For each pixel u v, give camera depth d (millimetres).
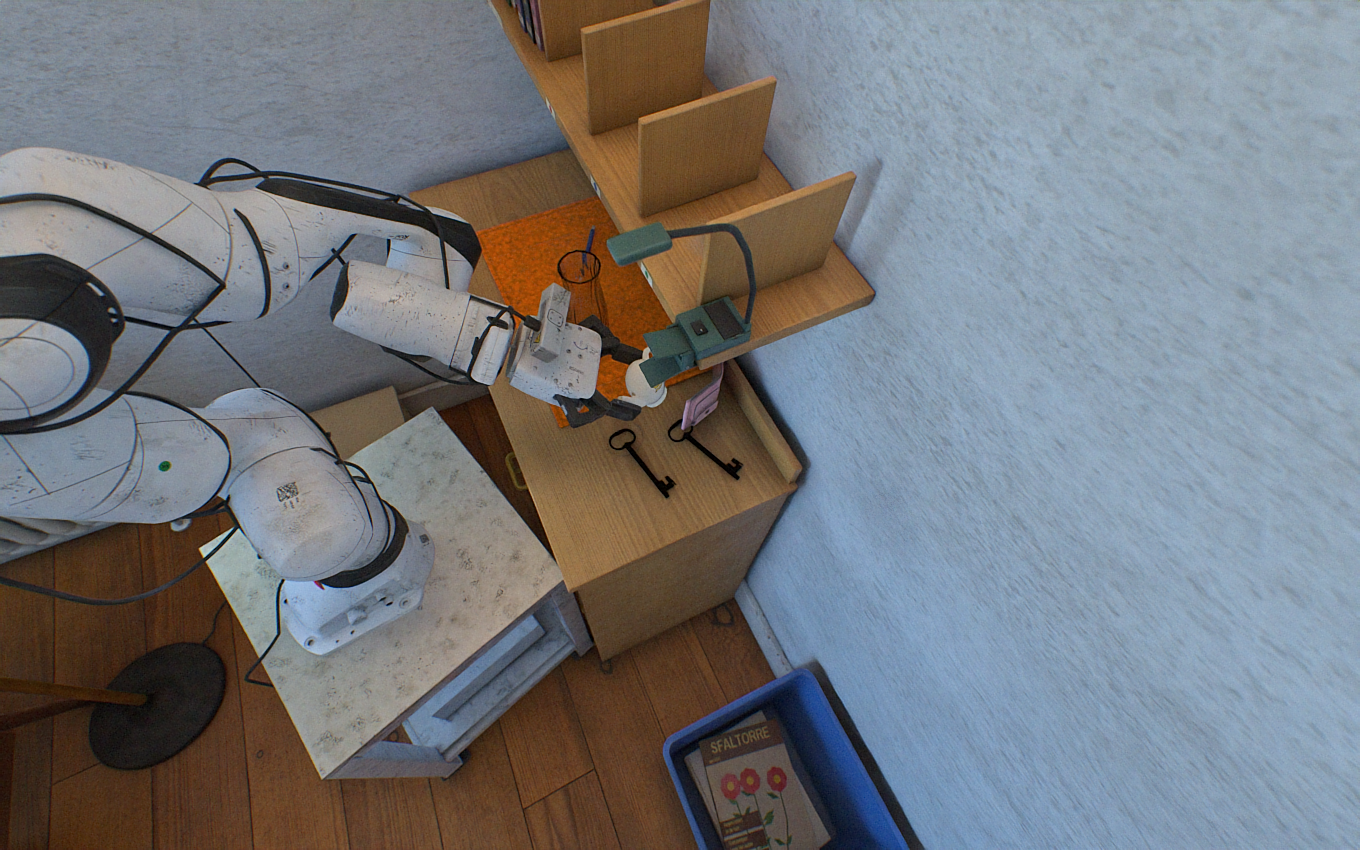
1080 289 481
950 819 1039
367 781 1532
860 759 1324
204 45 1038
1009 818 871
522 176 1367
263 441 711
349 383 1758
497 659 1351
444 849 1472
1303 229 364
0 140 1046
